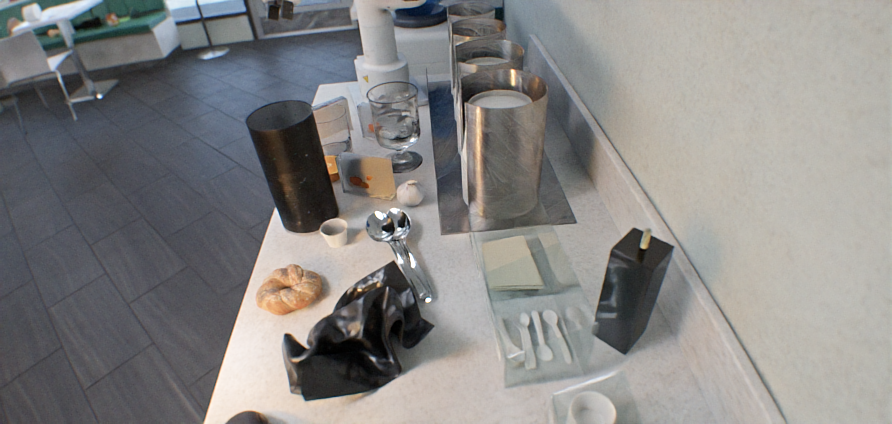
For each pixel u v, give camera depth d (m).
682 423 0.489
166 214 2.402
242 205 2.415
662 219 0.627
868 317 0.301
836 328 0.334
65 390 1.582
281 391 0.554
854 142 0.303
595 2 0.786
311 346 0.588
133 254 2.166
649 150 0.647
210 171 2.706
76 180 2.764
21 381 1.612
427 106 1.128
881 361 0.288
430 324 0.541
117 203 2.520
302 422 0.522
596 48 0.808
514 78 0.757
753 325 0.444
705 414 0.494
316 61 4.014
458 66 0.793
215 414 0.533
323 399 0.543
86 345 1.745
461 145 0.893
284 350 0.557
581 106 0.882
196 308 1.874
